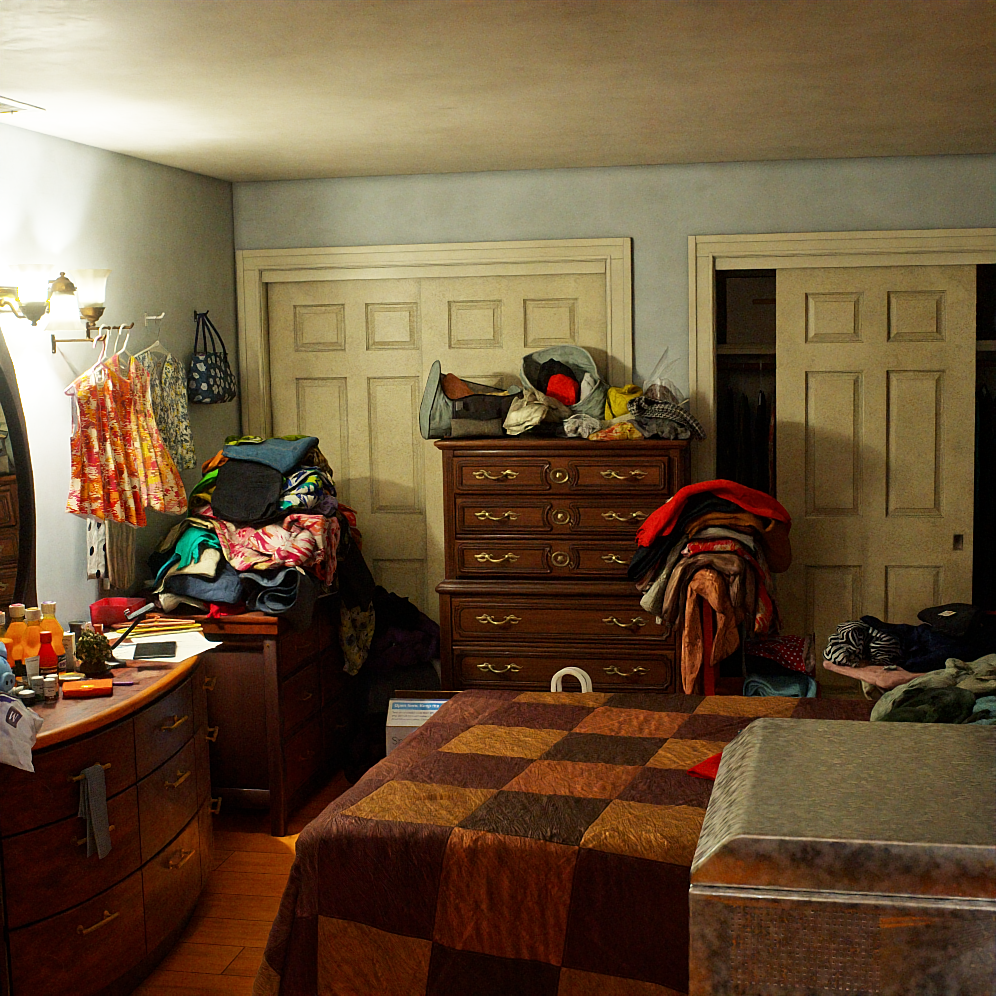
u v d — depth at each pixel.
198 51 3.449
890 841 2.260
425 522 6.431
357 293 6.373
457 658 5.841
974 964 2.235
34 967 3.548
